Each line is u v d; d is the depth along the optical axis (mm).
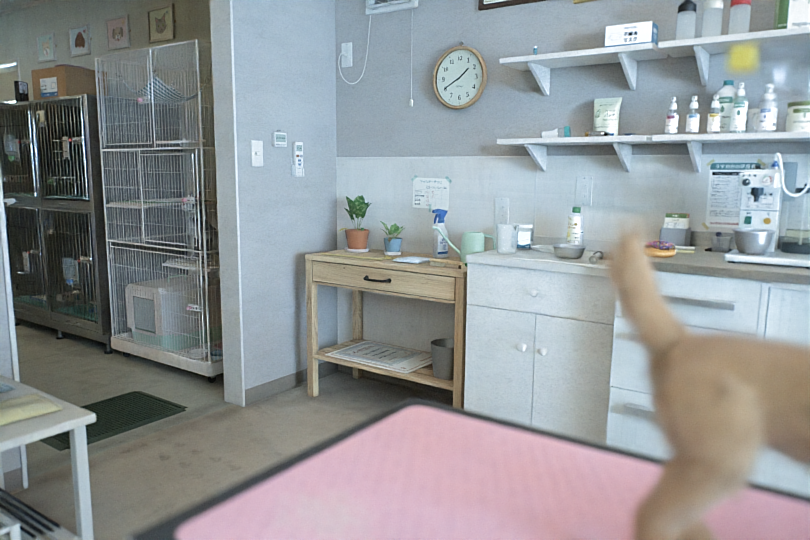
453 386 2694
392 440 947
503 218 2894
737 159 2330
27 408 1730
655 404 593
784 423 537
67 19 4767
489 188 2923
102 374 3510
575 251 2399
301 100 3174
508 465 871
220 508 752
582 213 2687
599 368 2260
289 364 3286
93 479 2319
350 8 3252
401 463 873
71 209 3849
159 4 4126
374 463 873
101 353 3911
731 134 2131
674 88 2423
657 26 2383
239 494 790
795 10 2044
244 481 825
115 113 3770
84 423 1735
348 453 901
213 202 3865
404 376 2843
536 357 2396
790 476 1884
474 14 2861
